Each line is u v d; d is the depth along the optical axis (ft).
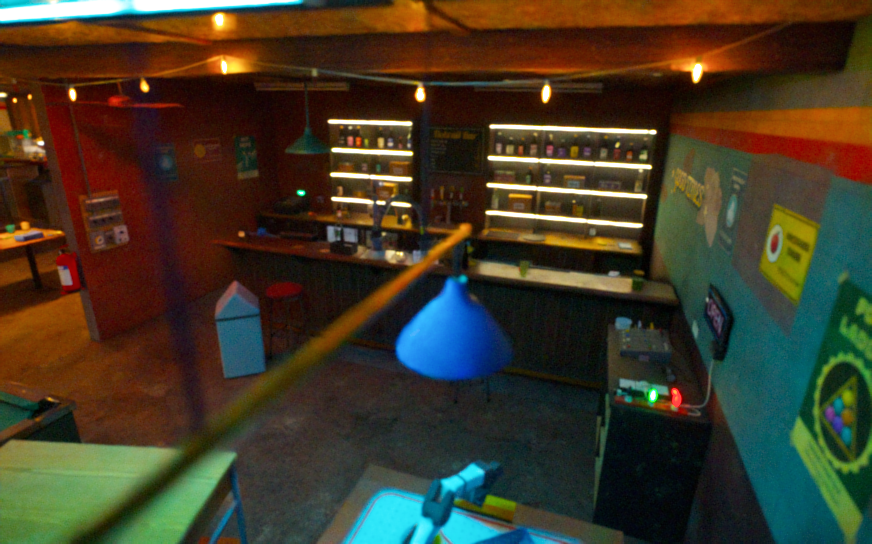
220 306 13.518
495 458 11.034
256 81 18.340
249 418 1.427
